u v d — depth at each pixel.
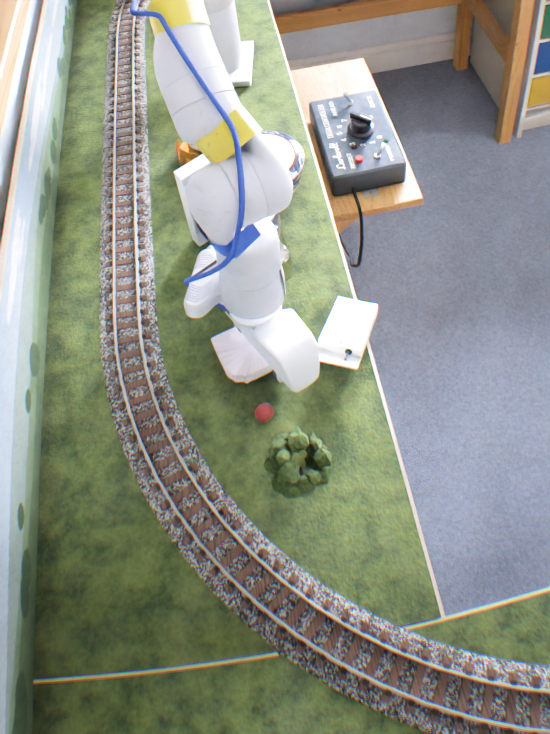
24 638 0.574
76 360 0.873
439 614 0.581
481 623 0.568
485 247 1.919
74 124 1.257
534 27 1.964
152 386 0.829
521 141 2.226
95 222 1.066
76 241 1.039
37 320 0.884
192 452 0.755
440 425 1.524
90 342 0.894
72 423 0.800
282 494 0.707
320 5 2.391
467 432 1.498
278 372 0.762
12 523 0.632
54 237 1.049
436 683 0.528
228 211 0.635
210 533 0.676
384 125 1.199
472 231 1.971
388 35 2.513
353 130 1.185
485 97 2.417
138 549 0.669
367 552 0.643
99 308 0.938
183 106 0.664
